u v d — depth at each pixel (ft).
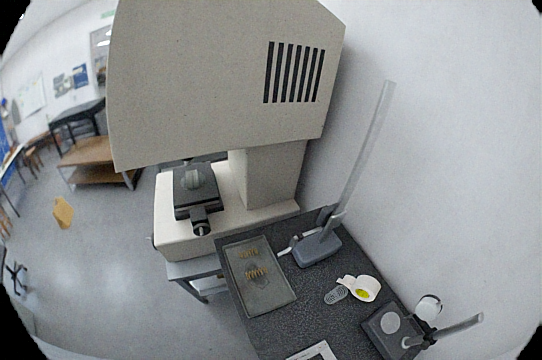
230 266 1.393
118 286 2.750
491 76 0.452
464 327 0.369
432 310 0.610
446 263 0.875
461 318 0.612
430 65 0.813
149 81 0.853
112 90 0.744
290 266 1.474
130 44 0.650
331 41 1.194
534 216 0.262
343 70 1.542
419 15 0.711
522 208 0.362
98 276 2.665
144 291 2.948
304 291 1.298
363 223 1.695
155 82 0.877
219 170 2.896
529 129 0.291
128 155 1.042
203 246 2.085
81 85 6.101
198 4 0.698
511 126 0.413
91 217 3.907
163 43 0.757
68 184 4.034
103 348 1.225
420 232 1.111
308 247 1.506
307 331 1.024
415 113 1.031
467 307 0.600
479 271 0.600
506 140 0.463
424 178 1.057
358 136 1.584
